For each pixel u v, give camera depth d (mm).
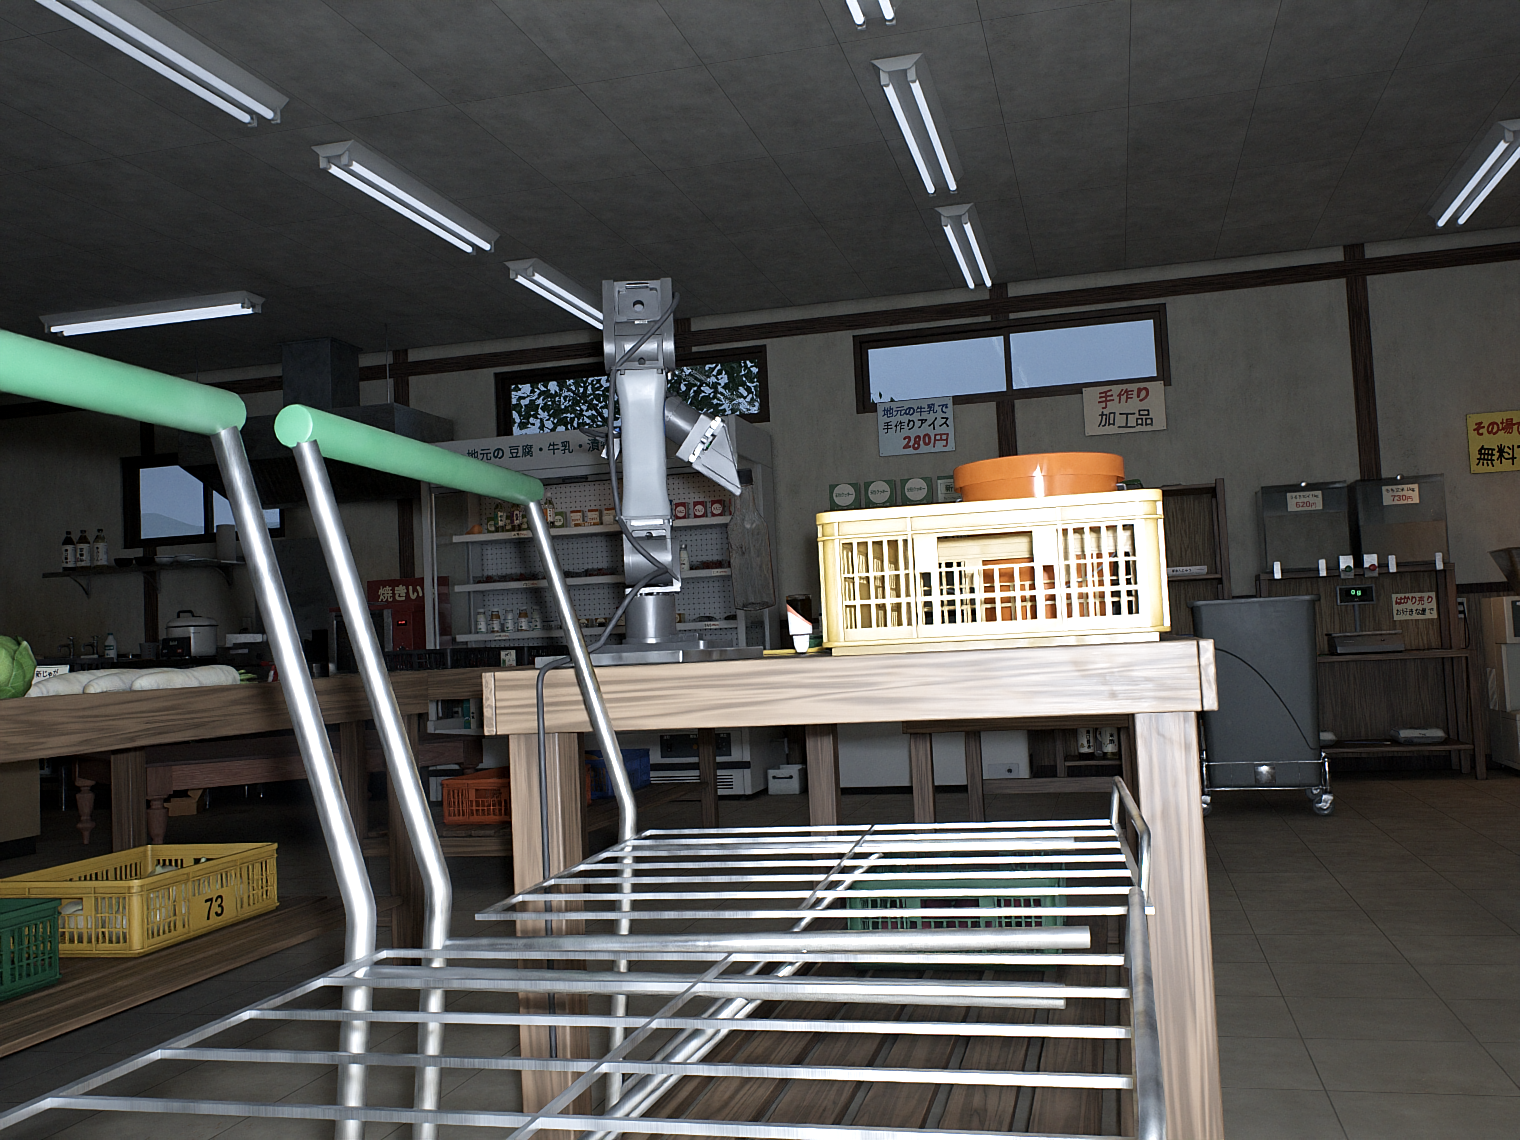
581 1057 1539
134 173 5276
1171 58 4674
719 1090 1767
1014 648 1391
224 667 2810
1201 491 7060
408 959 3362
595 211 5994
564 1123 517
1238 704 5548
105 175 5283
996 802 6391
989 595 1442
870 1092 1731
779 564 7792
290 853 5805
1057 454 2021
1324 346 7122
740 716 1458
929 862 1088
